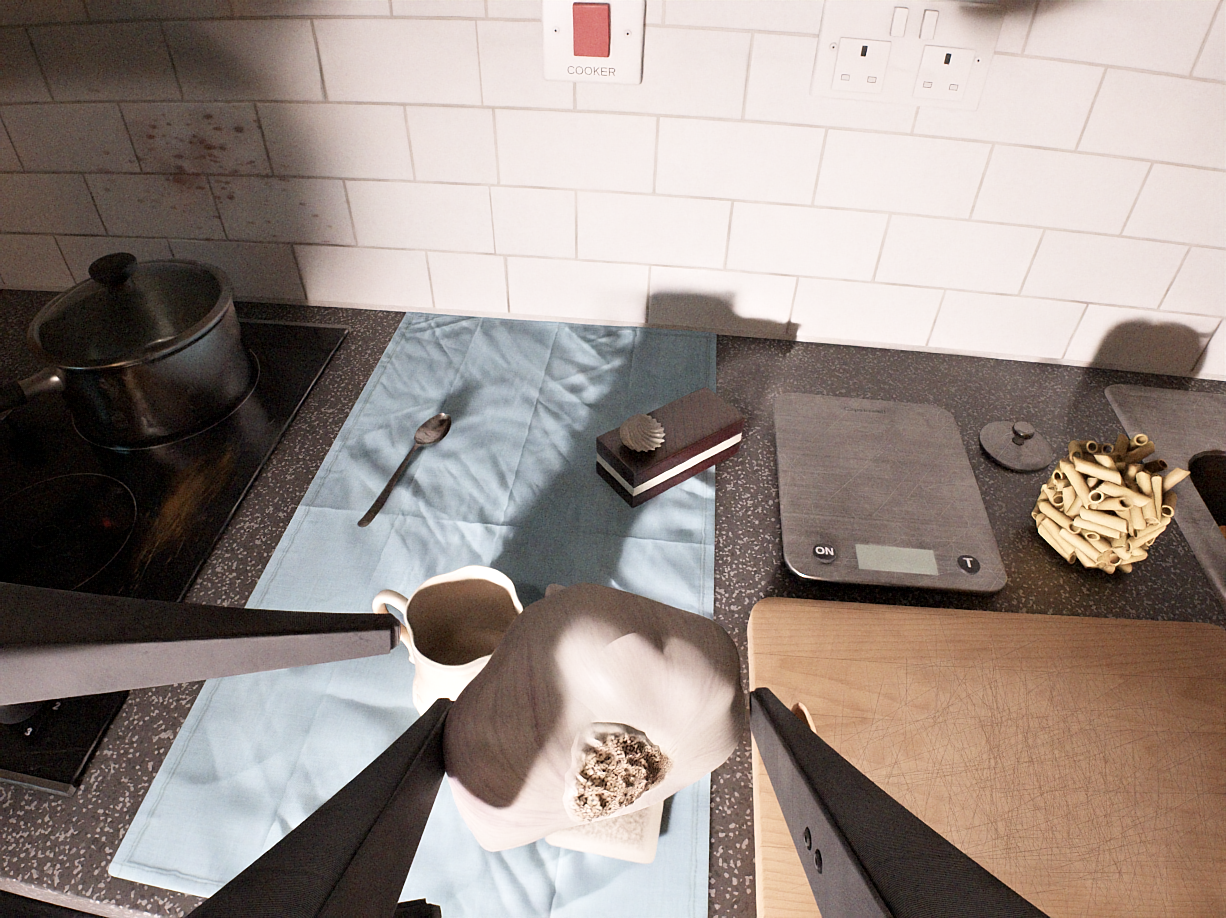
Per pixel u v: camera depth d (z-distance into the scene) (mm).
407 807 128
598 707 150
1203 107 594
